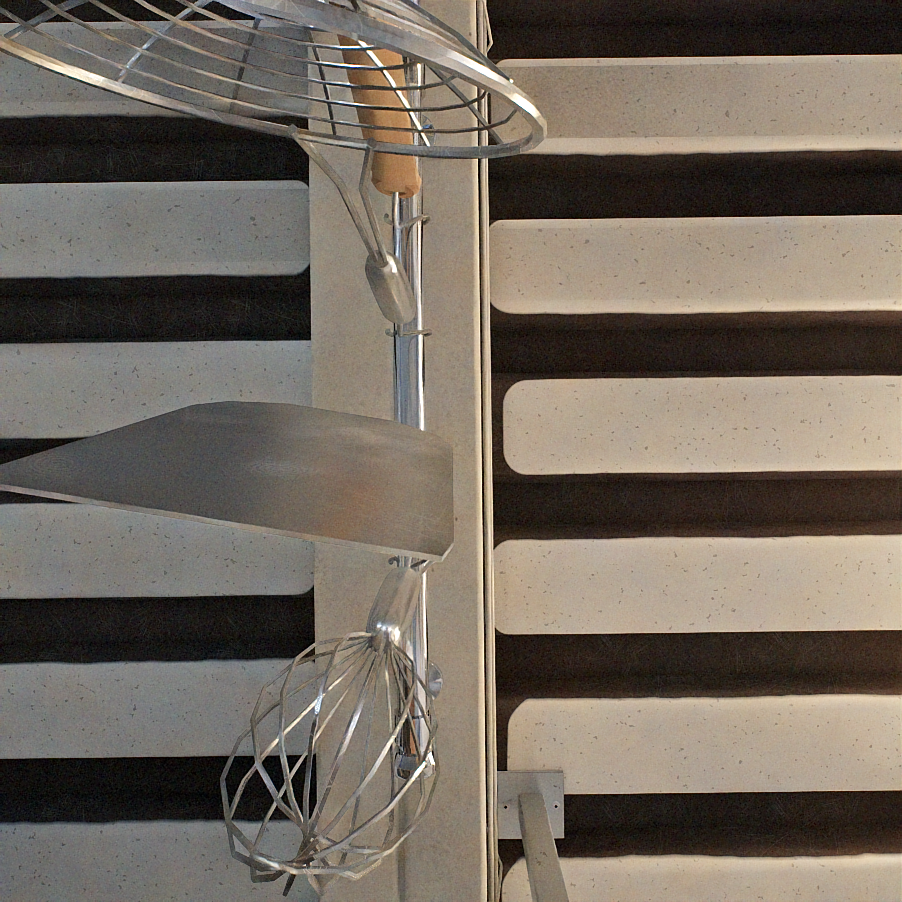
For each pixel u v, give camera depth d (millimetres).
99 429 766
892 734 765
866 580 765
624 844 792
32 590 765
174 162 815
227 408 171
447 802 595
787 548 765
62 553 765
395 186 422
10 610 815
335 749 595
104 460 115
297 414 177
